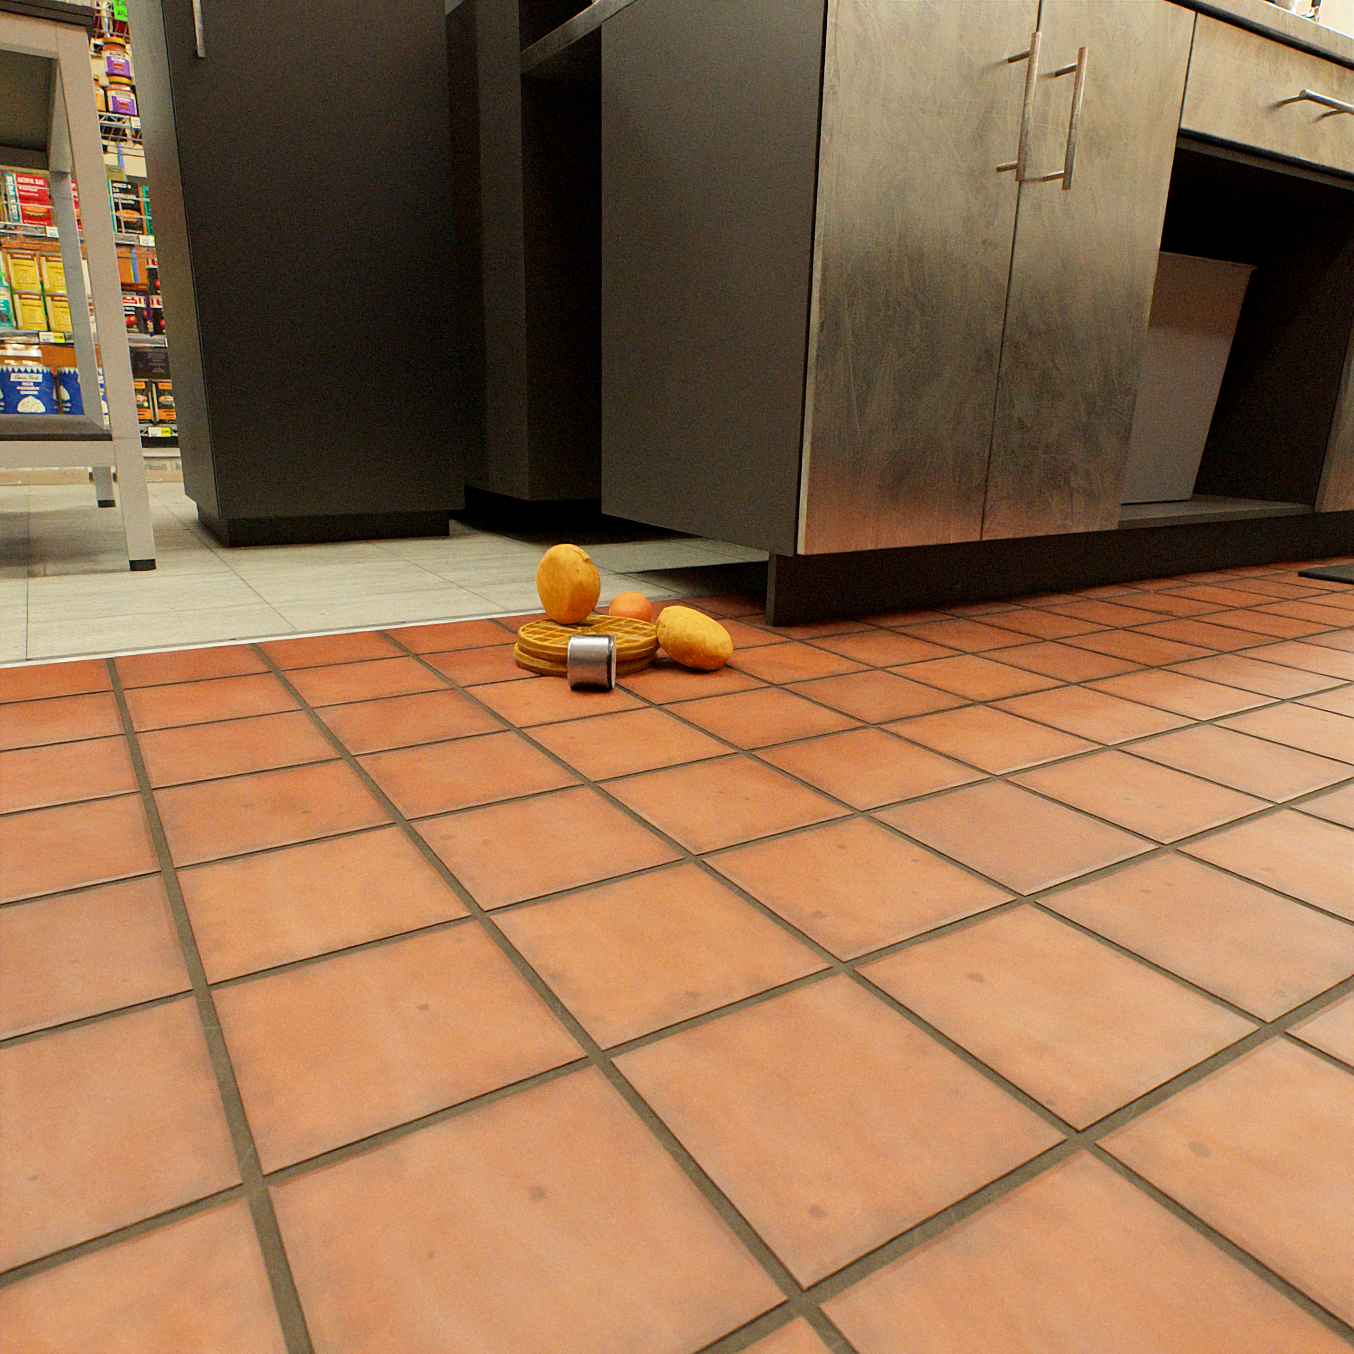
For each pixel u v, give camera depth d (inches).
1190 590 69.49
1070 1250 15.10
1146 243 59.60
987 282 53.52
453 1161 16.55
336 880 25.87
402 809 30.35
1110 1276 14.68
